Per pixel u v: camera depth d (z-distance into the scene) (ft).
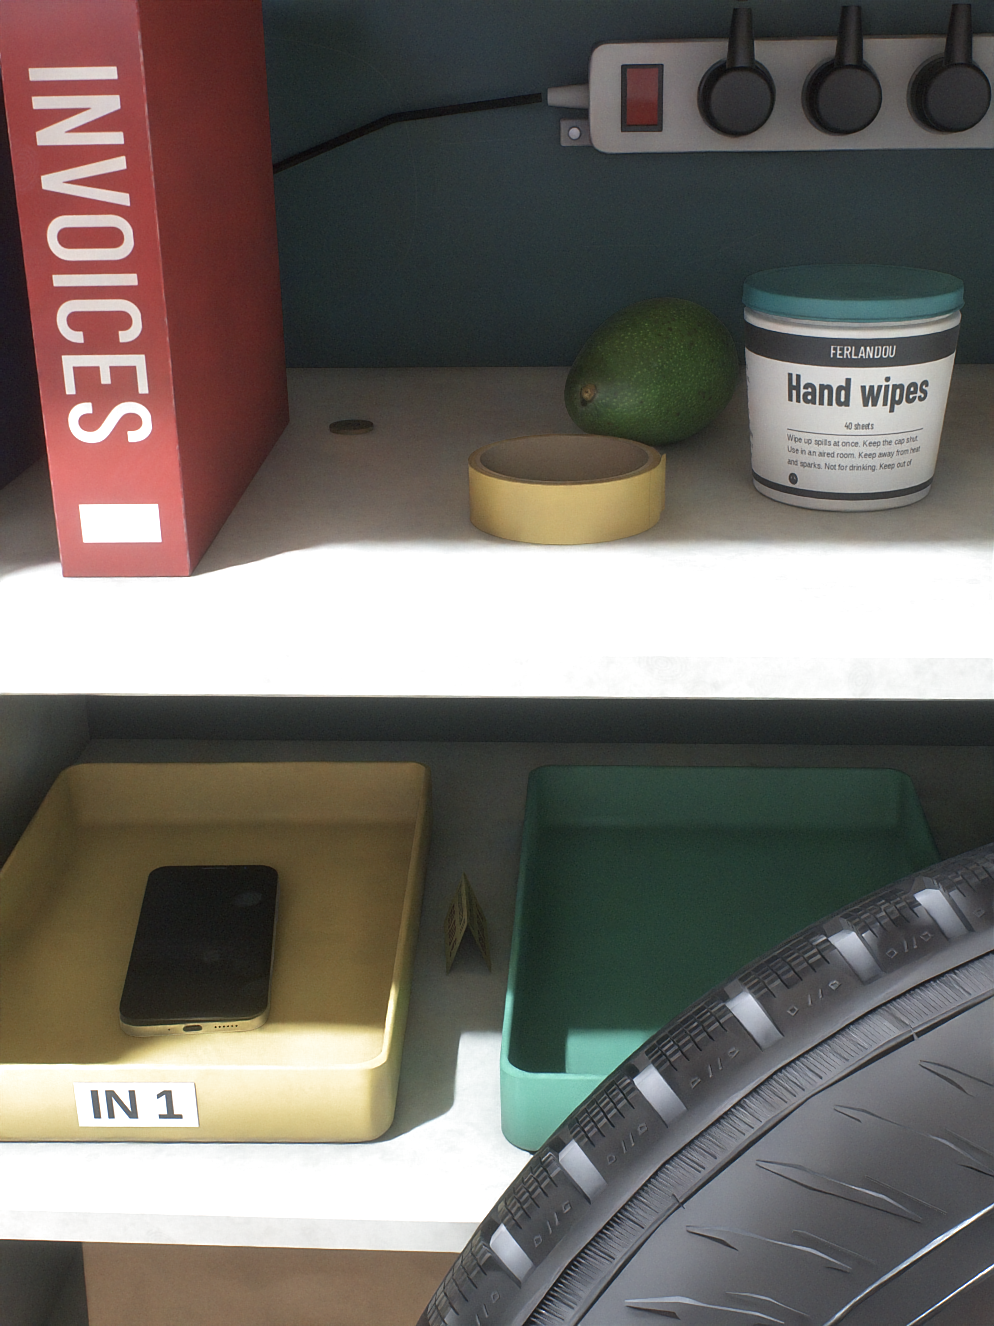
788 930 2.777
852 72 2.757
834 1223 1.450
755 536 2.226
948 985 1.501
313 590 2.065
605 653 1.864
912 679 1.851
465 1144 2.306
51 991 2.652
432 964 2.727
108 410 2.041
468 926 2.834
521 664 1.873
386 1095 2.292
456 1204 2.194
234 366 2.388
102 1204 2.207
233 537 2.267
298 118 3.070
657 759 3.418
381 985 2.650
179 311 2.060
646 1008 2.577
